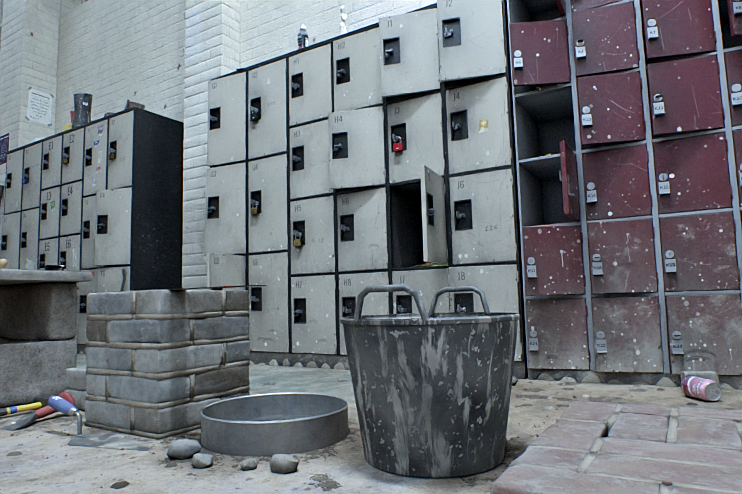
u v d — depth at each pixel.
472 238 2.271
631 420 1.065
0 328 2.084
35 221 4.203
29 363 1.817
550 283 2.023
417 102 2.457
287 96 2.881
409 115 2.476
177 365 1.368
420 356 0.961
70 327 1.948
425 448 0.970
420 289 2.383
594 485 0.708
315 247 2.709
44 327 1.910
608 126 1.976
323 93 2.752
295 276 2.764
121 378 1.393
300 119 2.821
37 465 1.103
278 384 2.152
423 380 0.963
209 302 1.476
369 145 2.557
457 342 0.959
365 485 0.948
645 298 1.899
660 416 1.093
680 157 1.880
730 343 1.758
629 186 1.962
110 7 4.627
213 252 3.037
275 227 2.860
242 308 1.583
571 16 2.072
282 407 1.509
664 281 1.880
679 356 1.808
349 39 2.681
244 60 3.689
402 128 2.506
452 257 2.318
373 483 0.958
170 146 3.847
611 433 0.973
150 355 1.337
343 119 2.604
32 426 1.471
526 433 1.277
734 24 1.734
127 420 1.368
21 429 1.436
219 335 1.498
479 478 0.968
